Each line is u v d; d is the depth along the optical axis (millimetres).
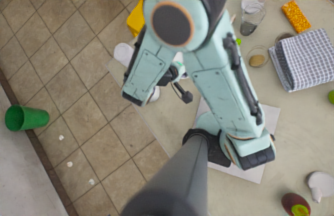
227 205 618
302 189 564
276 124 595
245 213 602
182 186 104
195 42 153
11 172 1398
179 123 680
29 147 1663
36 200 1415
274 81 605
